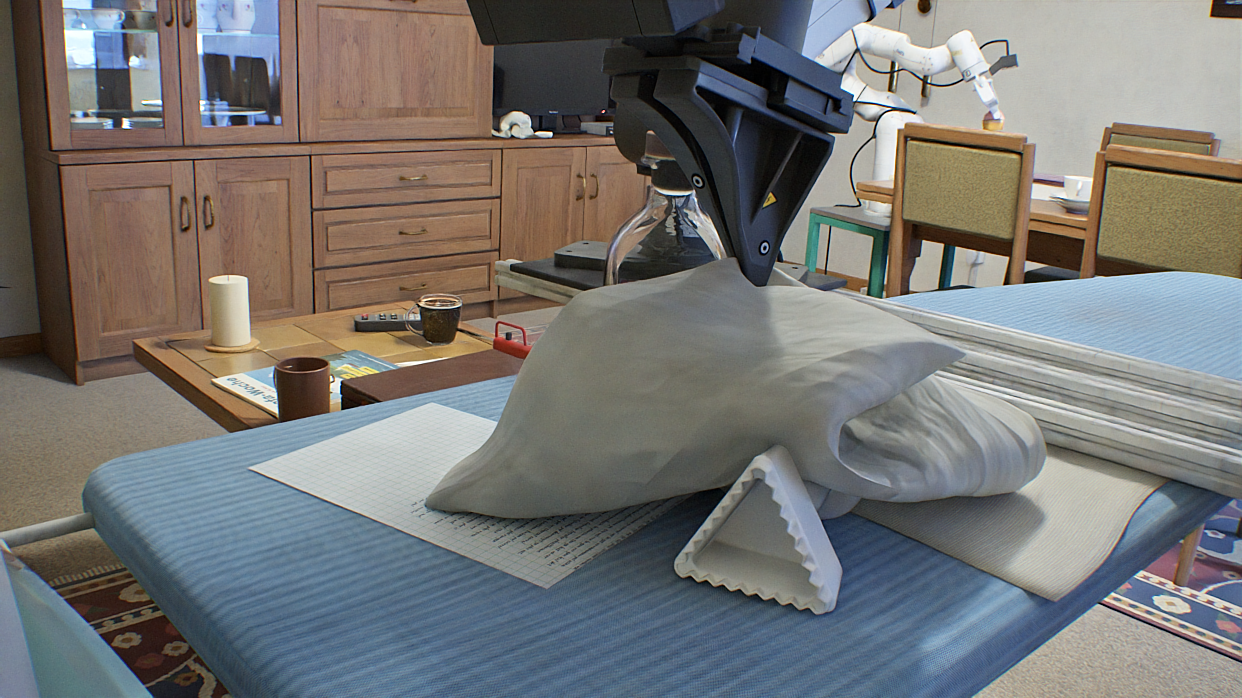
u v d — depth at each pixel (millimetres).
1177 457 528
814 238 3254
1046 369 653
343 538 425
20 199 3321
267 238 3459
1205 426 586
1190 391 655
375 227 3726
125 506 442
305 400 1483
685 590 400
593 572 409
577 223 4367
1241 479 511
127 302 3195
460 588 391
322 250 3606
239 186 3354
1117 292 998
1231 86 3714
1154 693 1887
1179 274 1113
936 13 4553
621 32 382
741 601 394
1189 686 1913
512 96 4259
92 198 3055
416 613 372
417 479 484
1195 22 3770
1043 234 2605
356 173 3622
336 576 394
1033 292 974
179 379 1732
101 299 3145
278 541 419
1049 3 4170
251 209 3396
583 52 4450
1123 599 2216
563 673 342
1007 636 390
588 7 388
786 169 496
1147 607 2186
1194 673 1956
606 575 408
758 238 495
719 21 446
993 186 2446
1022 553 442
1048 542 454
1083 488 515
